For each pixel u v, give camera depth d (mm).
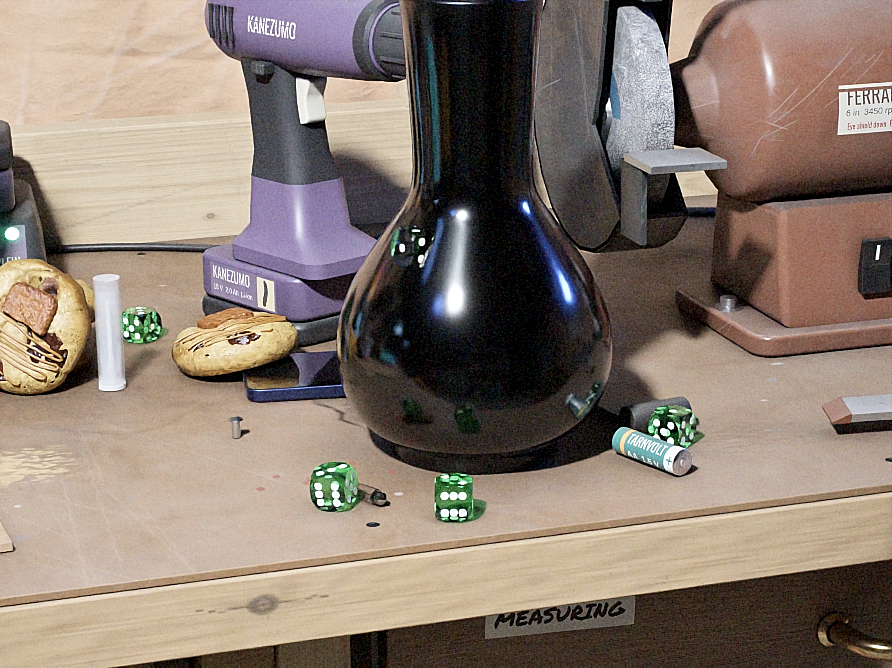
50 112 1721
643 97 1328
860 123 1382
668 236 1378
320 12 1365
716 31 1404
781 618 1252
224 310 1402
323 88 1425
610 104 1378
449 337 1155
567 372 1172
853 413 1246
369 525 1131
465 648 1197
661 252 1656
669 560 1150
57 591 1056
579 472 1203
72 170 1674
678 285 1566
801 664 1264
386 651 1184
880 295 1425
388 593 1106
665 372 1372
